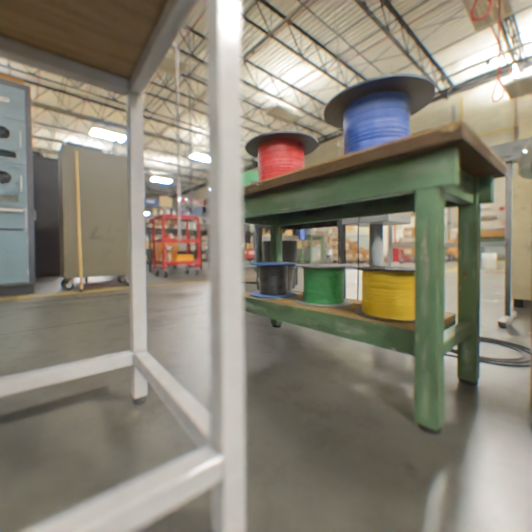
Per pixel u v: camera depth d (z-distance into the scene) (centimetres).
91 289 286.5
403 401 70.0
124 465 49.8
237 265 34.4
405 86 71.4
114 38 54.2
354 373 86.1
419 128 1055.1
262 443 55.2
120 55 59.0
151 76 61.3
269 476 47.1
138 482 29.9
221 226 33.0
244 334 127.3
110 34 53.2
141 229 68.8
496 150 141.5
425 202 57.2
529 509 40.7
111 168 301.6
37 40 54.6
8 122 246.7
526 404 68.2
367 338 71.9
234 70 33.8
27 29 51.8
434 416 56.7
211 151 34.4
